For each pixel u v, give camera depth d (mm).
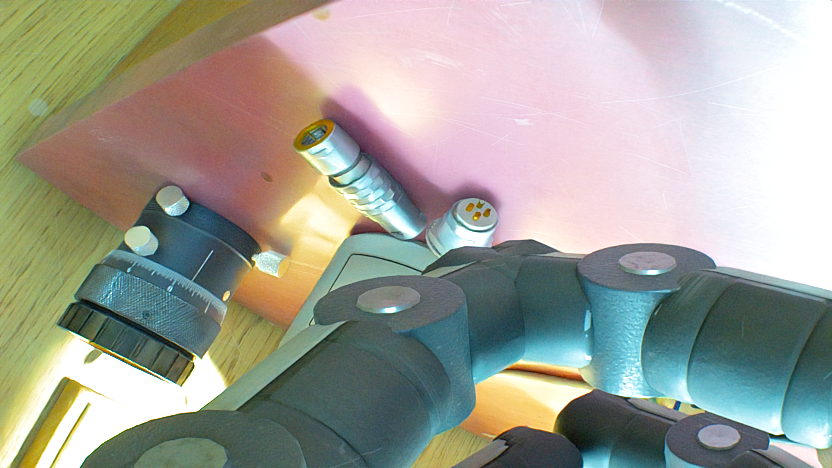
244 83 190
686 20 110
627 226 183
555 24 125
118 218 389
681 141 142
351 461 52
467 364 74
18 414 361
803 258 161
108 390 405
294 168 230
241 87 192
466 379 74
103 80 394
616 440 101
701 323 66
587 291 76
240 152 235
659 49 120
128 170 300
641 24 116
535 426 490
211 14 299
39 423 370
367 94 172
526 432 103
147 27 429
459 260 86
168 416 53
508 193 192
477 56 143
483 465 96
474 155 180
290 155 222
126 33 419
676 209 166
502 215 205
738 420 64
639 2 111
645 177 159
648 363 70
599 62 130
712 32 110
